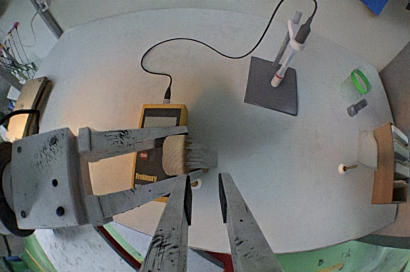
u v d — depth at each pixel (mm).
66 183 75
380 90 344
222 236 229
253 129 292
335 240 207
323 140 283
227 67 341
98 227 301
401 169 169
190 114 303
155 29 398
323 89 327
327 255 796
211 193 255
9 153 58
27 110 90
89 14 434
